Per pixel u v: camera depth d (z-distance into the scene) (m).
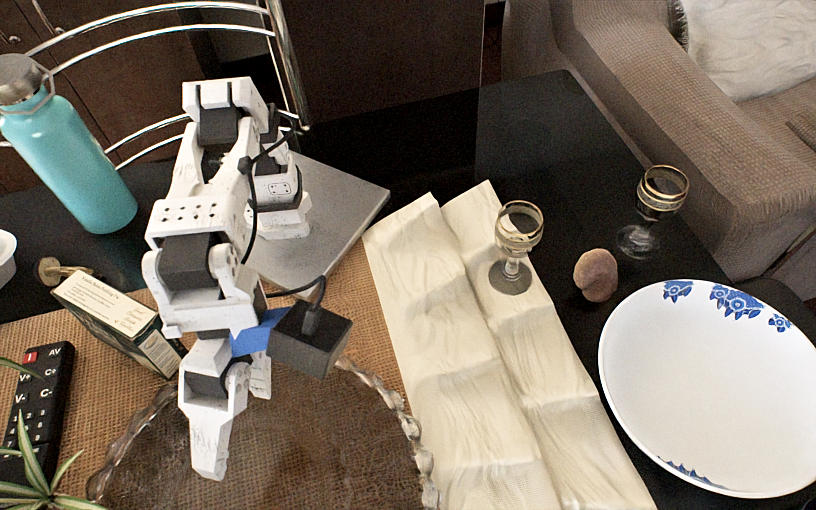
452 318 0.583
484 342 0.560
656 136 0.987
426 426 0.518
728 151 0.909
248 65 2.007
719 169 0.904
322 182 0.693
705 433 0.498
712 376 0.530
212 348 0.365
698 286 0.554
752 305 0.541
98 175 0.610
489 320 0.574
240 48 1.960
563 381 0.539
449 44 0.978
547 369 0.548
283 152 0.527
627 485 0.474
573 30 1.164
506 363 0.554
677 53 1.063
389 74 0.985
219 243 0.358
